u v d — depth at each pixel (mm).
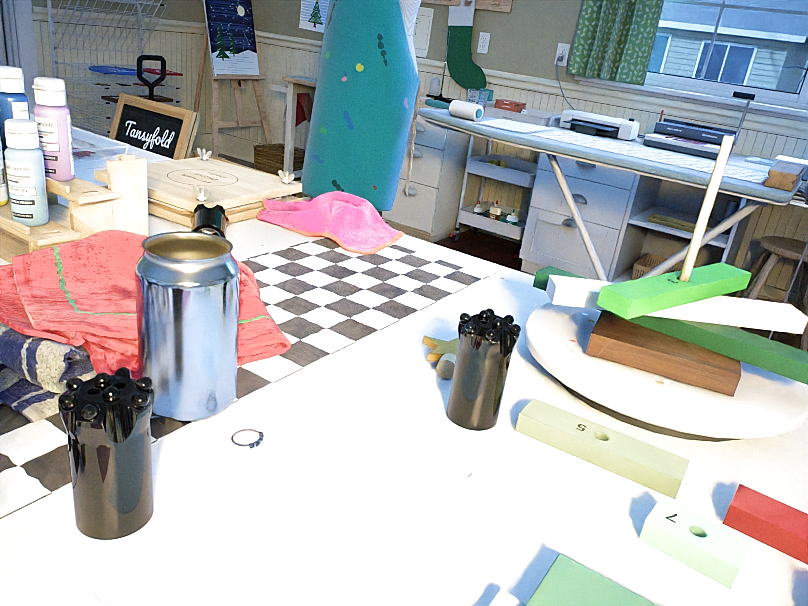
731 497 457
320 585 341
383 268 788
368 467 436
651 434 520
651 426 522
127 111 2668
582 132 3096
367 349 592
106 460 330
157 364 426
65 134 679
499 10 3681
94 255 556
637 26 3226
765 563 400
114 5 4170
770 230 3242
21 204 649
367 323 640
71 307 491
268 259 766
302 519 383
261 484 407
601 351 560
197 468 413
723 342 550
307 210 858
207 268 411
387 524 388
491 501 420
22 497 370
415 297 717
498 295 757
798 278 3230
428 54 4019
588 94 3540
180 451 426
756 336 557
